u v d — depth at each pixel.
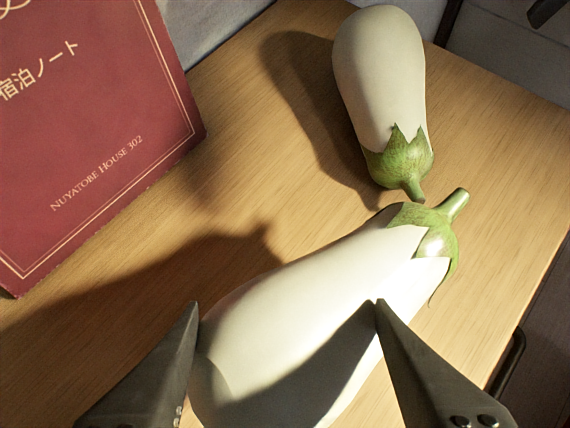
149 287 0.345
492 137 0.425
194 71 0.454
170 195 0.384
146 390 0.152
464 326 0.338
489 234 0.375
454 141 0.421
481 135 0.426
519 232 0.377
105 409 0.144
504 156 0.415
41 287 0.342
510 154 0.416
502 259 0.365
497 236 0.375
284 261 0.358
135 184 0.371
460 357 0.327
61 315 0.332
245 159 0.404
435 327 0.337
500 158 0.413
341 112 0.434
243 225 0.373
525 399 1.087
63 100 0.300
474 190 0.396
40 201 0.315
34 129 0.293
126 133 0.345
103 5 0.295
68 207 0.333
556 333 1.166
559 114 0.441
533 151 0.418
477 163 0.410
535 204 0.391
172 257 0.357
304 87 0.448
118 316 0.333
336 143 0.416
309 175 0.398
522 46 1.077
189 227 0.370
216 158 0.404
